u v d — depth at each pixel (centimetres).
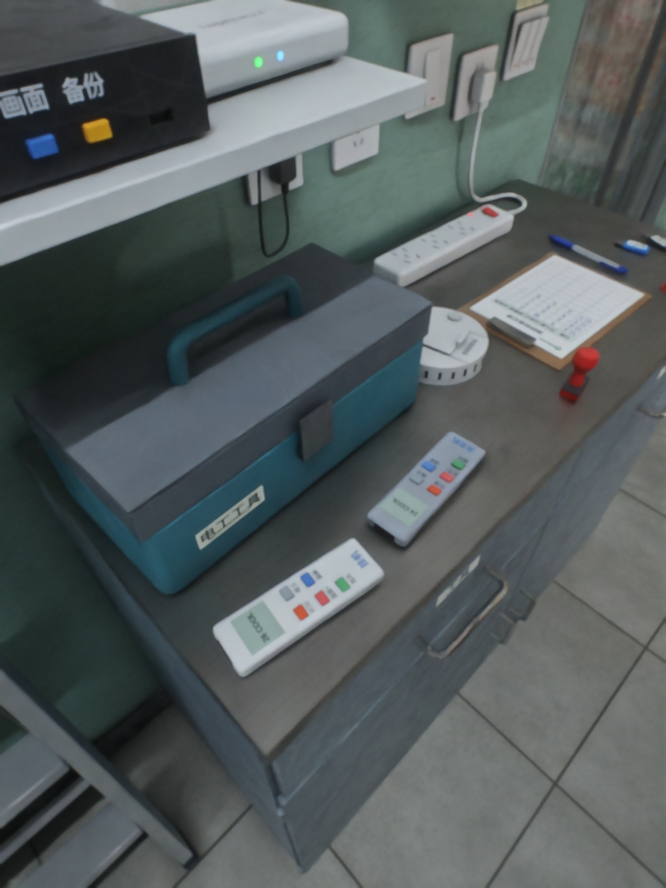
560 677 129.9
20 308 56.3
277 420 48.1
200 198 63.9
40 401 47.8
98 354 52.0
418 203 92.9
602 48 188.4
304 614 47.7
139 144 30.9
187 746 120.4
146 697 117.3
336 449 58.8
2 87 25.4
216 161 32.4
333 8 63.1
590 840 109.6
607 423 71.1
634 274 86.4
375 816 112.0
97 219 29.4
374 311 56.5
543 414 66.3
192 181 32.0
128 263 61.9
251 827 110.9
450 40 77.2
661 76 195.7
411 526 53.9
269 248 75.2
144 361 51.4
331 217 80.3
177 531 45.8
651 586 145.2
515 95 95.9
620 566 149.0
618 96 183.5
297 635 47.2
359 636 48.4
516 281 84.3
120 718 114.4
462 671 104.6
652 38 182.6
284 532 55.4
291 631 47.0
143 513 41.6
